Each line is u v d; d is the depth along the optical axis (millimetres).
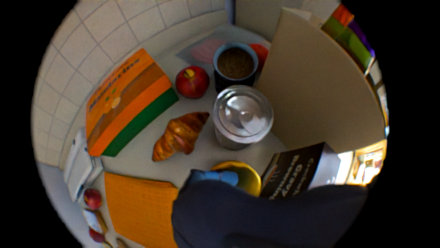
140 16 186
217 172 94
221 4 301
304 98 101
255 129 119
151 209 168
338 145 76
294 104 122
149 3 164
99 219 129
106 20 115
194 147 207
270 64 111
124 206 171
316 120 100
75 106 192
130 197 179
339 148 75
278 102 147
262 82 145
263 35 363
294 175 96
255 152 210
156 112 244
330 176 58
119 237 128
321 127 97
